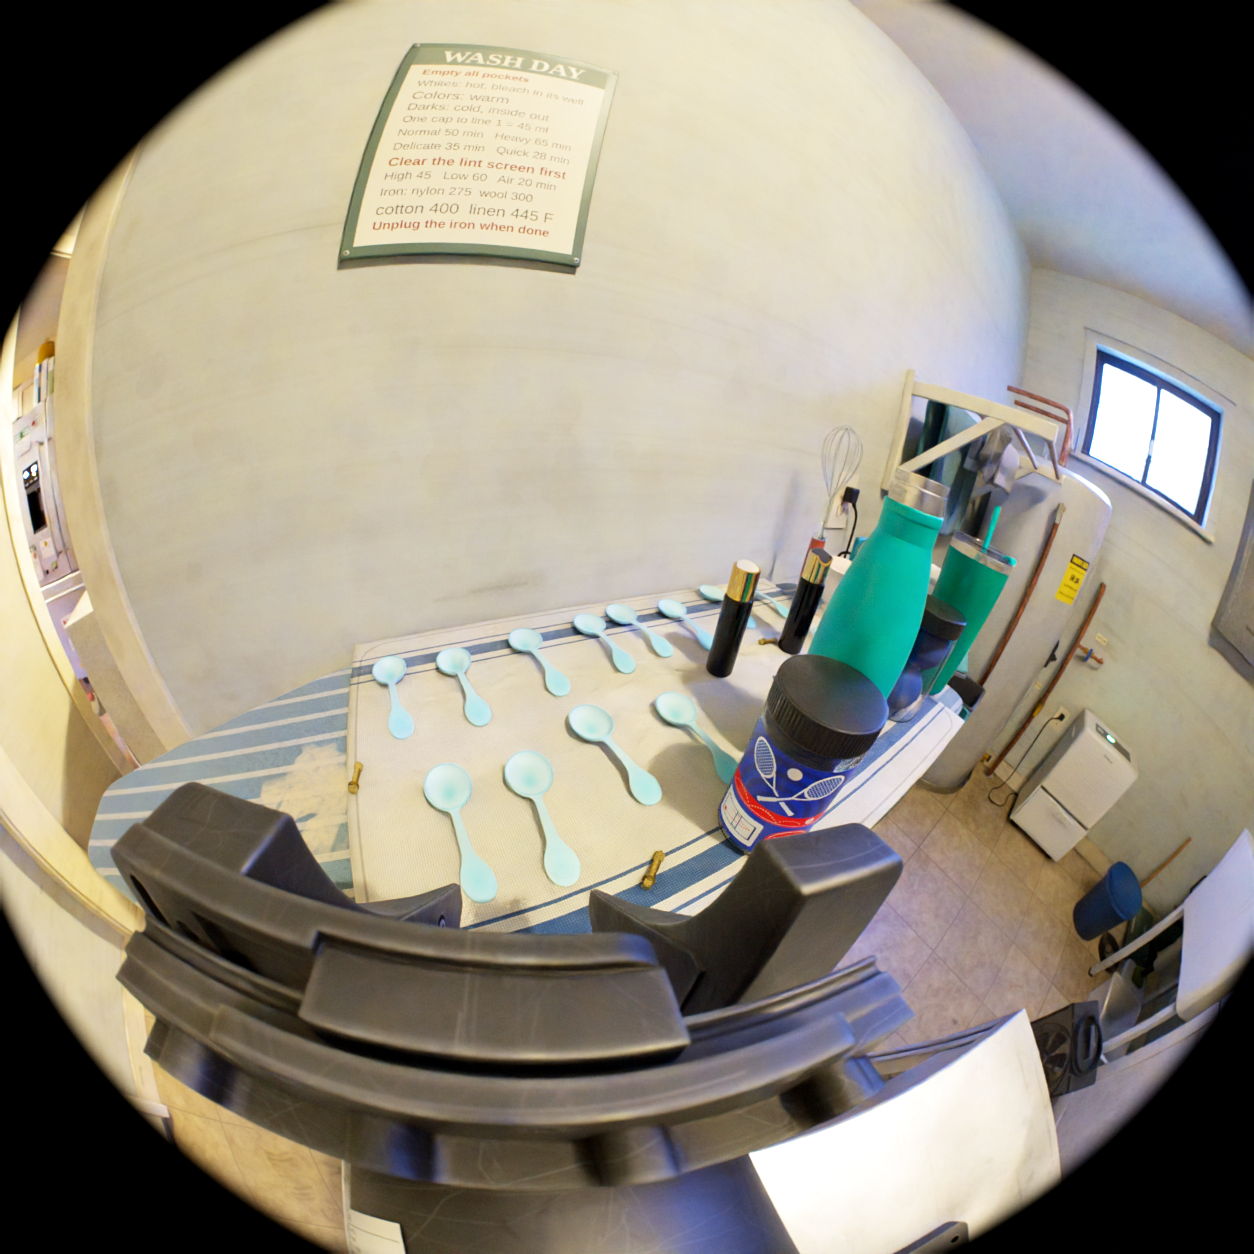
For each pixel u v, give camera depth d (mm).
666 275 334
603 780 289
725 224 315
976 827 1161
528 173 200
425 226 197
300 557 307
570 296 309
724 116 204
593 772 294
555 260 273
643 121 193
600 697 369
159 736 244
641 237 295
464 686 335
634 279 324
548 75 114
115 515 143
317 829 199
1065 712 1089
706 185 273
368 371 259
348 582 349
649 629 456
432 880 196
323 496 294
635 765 291
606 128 191
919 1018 568
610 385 385
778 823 213
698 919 54
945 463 670
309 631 346
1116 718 842
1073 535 750
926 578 205
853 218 356
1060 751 1000
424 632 415
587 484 438
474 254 237
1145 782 650
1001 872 951
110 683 362
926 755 335
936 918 854
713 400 453
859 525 767
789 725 188
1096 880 744
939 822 1205
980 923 793
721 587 612
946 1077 71
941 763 1301
